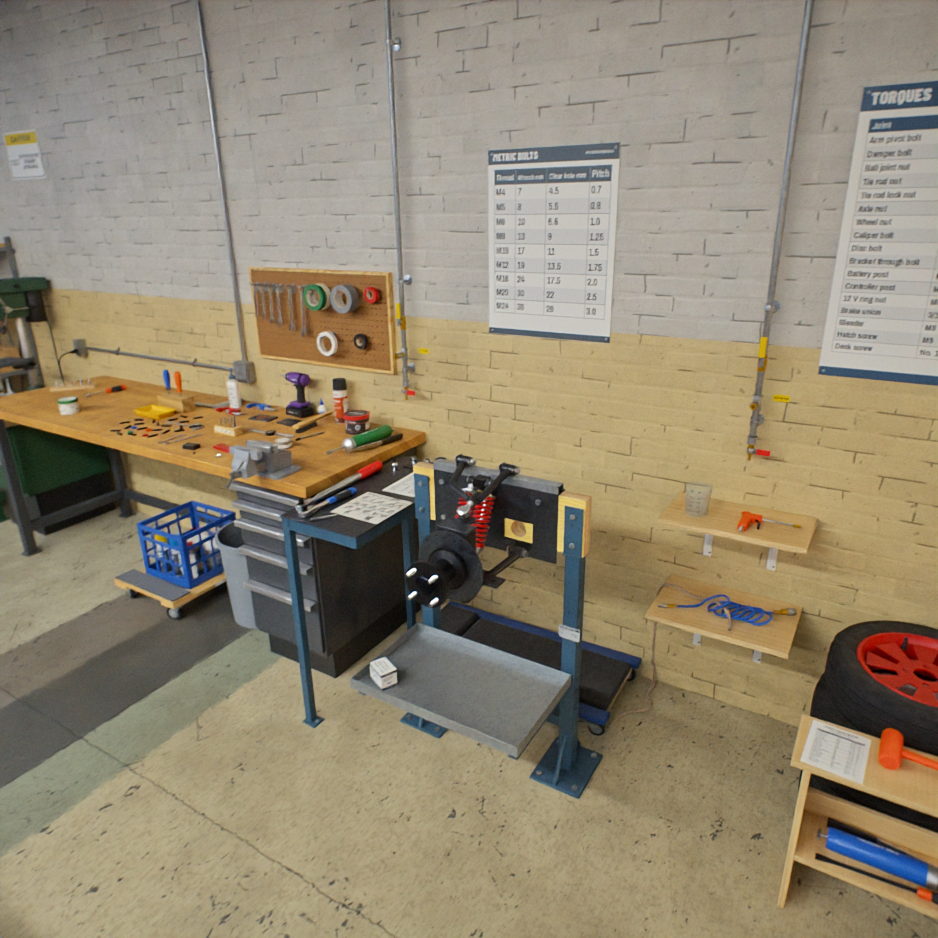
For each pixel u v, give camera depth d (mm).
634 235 2345
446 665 2308
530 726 2031
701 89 2109
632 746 2498
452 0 2422
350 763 2441
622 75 2212
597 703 2559
